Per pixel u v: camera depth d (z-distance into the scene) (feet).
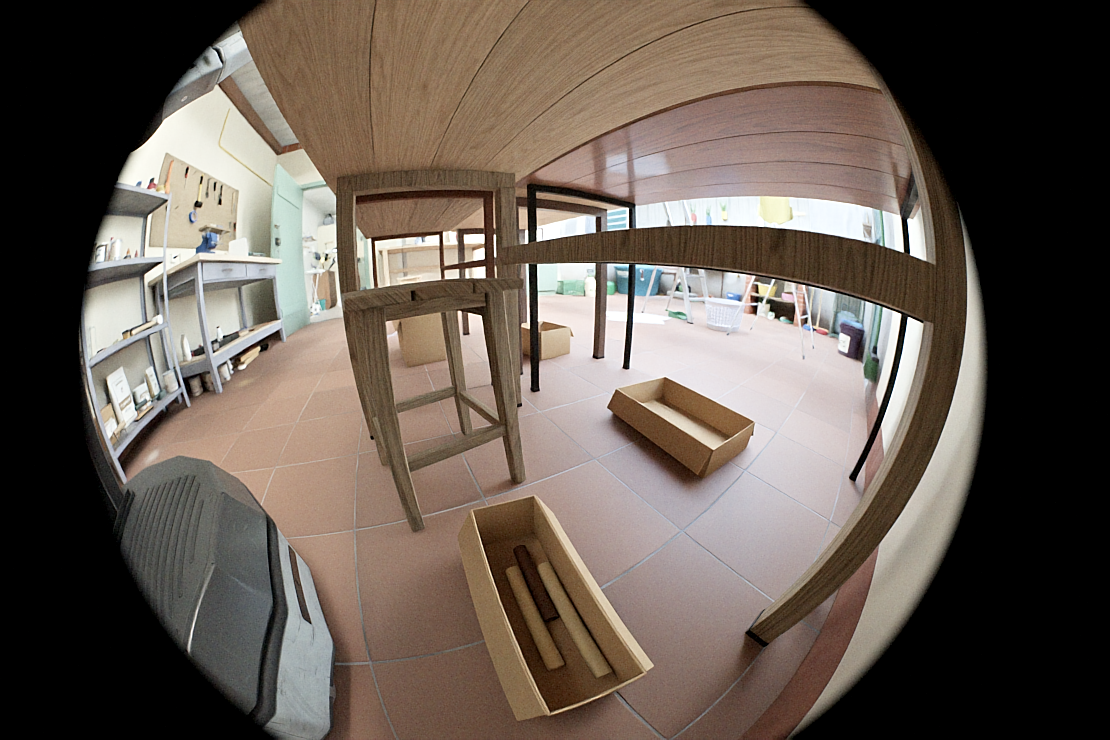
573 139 1.595
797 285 9.058
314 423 2.716
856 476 1.241
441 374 4.241
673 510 1.656
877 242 2.780
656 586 1.127
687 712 0.357
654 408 3.053
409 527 1.569
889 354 1.496
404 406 2.172
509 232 2.573
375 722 0.297
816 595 0.408
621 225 12.817
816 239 0.481
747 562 1.092
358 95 0.727
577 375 4.115
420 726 0.358
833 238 0.425
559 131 1.474
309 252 14.445
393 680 0.576
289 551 0.795
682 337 6.271
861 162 0.472
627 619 0.967
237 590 0.311
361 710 0.336
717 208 11.931
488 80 0.859
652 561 1.295
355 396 3.465
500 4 0.348
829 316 7.771
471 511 1.345
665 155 1.666
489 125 1.358
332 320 10.889
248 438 2.192
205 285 2.973
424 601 1.070
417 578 1.207
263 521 0.719
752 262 0.716
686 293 7.846
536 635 0.875
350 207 1.831
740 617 0.769
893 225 1.046
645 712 0.433
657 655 0.728
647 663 0.582
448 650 0.814
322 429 2.614
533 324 3.309
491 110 1.167
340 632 0.739
